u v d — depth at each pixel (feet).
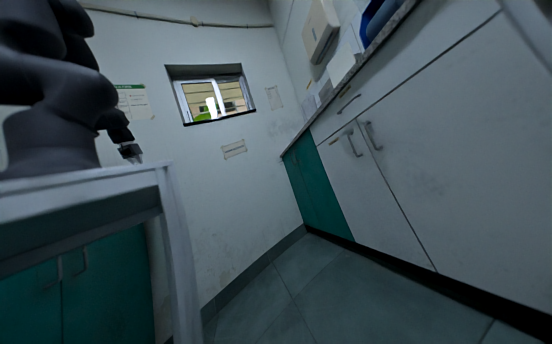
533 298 1.563
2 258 1.628
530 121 1.327
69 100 1.581
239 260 4.403
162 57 5.143
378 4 2.710
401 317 2.071
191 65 5.421
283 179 5.463
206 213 4.414
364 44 2.537
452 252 1.875
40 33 1.670
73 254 2.519
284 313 2.804
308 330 2.358
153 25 5.304
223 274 4.223
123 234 3.347
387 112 1.980
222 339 3.167
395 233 2.325
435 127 1.685
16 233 1.338
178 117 4.832
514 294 1.636
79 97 1.630
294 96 6.616
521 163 1.397
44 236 1.587
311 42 4.666
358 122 2.323
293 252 4.486
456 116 1.567
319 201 3.865
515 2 1.311
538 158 1.344
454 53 1.504
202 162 4.710
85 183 1.074
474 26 1.411
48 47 1.728
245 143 5.319
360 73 2.155
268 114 5.951
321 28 4.252
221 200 4.609
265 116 5.882
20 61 1.509
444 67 1.559
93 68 2.509
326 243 4.101
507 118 1.388
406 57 1.745
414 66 1.709
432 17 1.566
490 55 1.382
